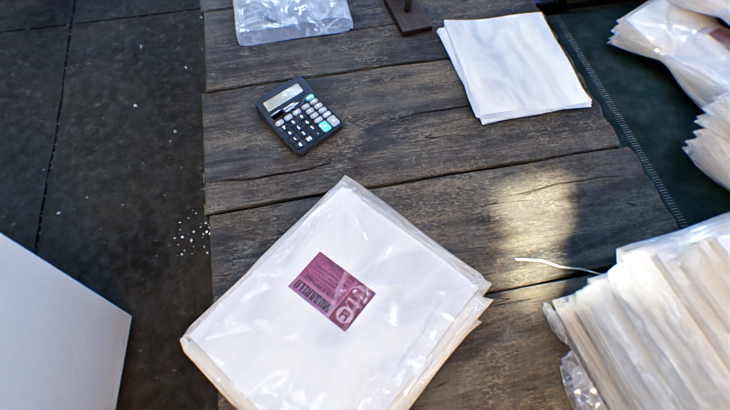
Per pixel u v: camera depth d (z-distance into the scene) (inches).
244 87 38.69
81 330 49.70
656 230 32.09
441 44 41.32
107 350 54.73
